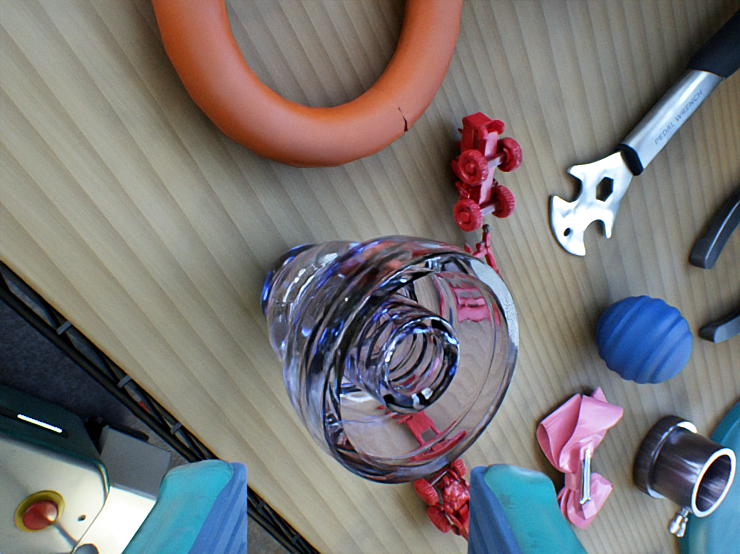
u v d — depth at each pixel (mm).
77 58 239
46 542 749
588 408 470
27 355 898
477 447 432
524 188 391
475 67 345
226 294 298
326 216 317
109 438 864
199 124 270
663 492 549
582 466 475
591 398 476
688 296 535
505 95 362
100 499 772
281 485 346
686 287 529
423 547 428
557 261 428
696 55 432
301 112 271
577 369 474
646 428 554
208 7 235
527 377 443
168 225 274
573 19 376
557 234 417
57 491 740
